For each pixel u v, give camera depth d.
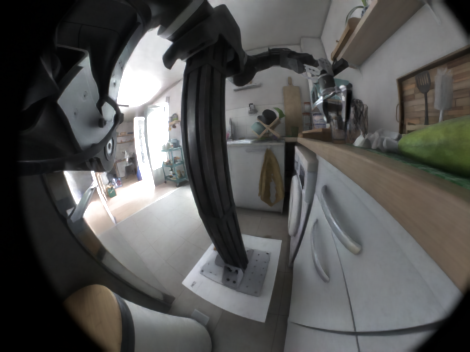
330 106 0.848
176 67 1.220
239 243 0.241
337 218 0.158
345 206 0.139
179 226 0.917
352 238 0.094
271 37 0.950
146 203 1.166
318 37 0.775
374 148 0.136
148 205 1.129
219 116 0.168
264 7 0.399
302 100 1.357
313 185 0.367
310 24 0.569
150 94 1.680
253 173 1.180
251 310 0.118
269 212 1.294
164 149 1.937
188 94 0.130
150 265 0.331
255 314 0.105
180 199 1.499
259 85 1.405
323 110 0.303
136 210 0.912
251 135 1.671
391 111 0.283
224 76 0.161
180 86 1.774
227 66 0.190
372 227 0.064
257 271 0.261
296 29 0.719
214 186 0.163
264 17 0.557
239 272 0.219
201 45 0.094
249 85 1.415
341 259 0.097
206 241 0.800
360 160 0.095
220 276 0.227
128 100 1.282
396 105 0.232
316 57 0.935
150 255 0.418
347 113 0.221
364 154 0.101
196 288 0.160
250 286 0.200
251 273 0.252
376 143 0.135
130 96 1.201
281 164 1.082
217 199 0.169
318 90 0.803
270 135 1.602
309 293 0.133
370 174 0.075
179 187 1.942
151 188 1.738
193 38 0.065
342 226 0.132
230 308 0.118
